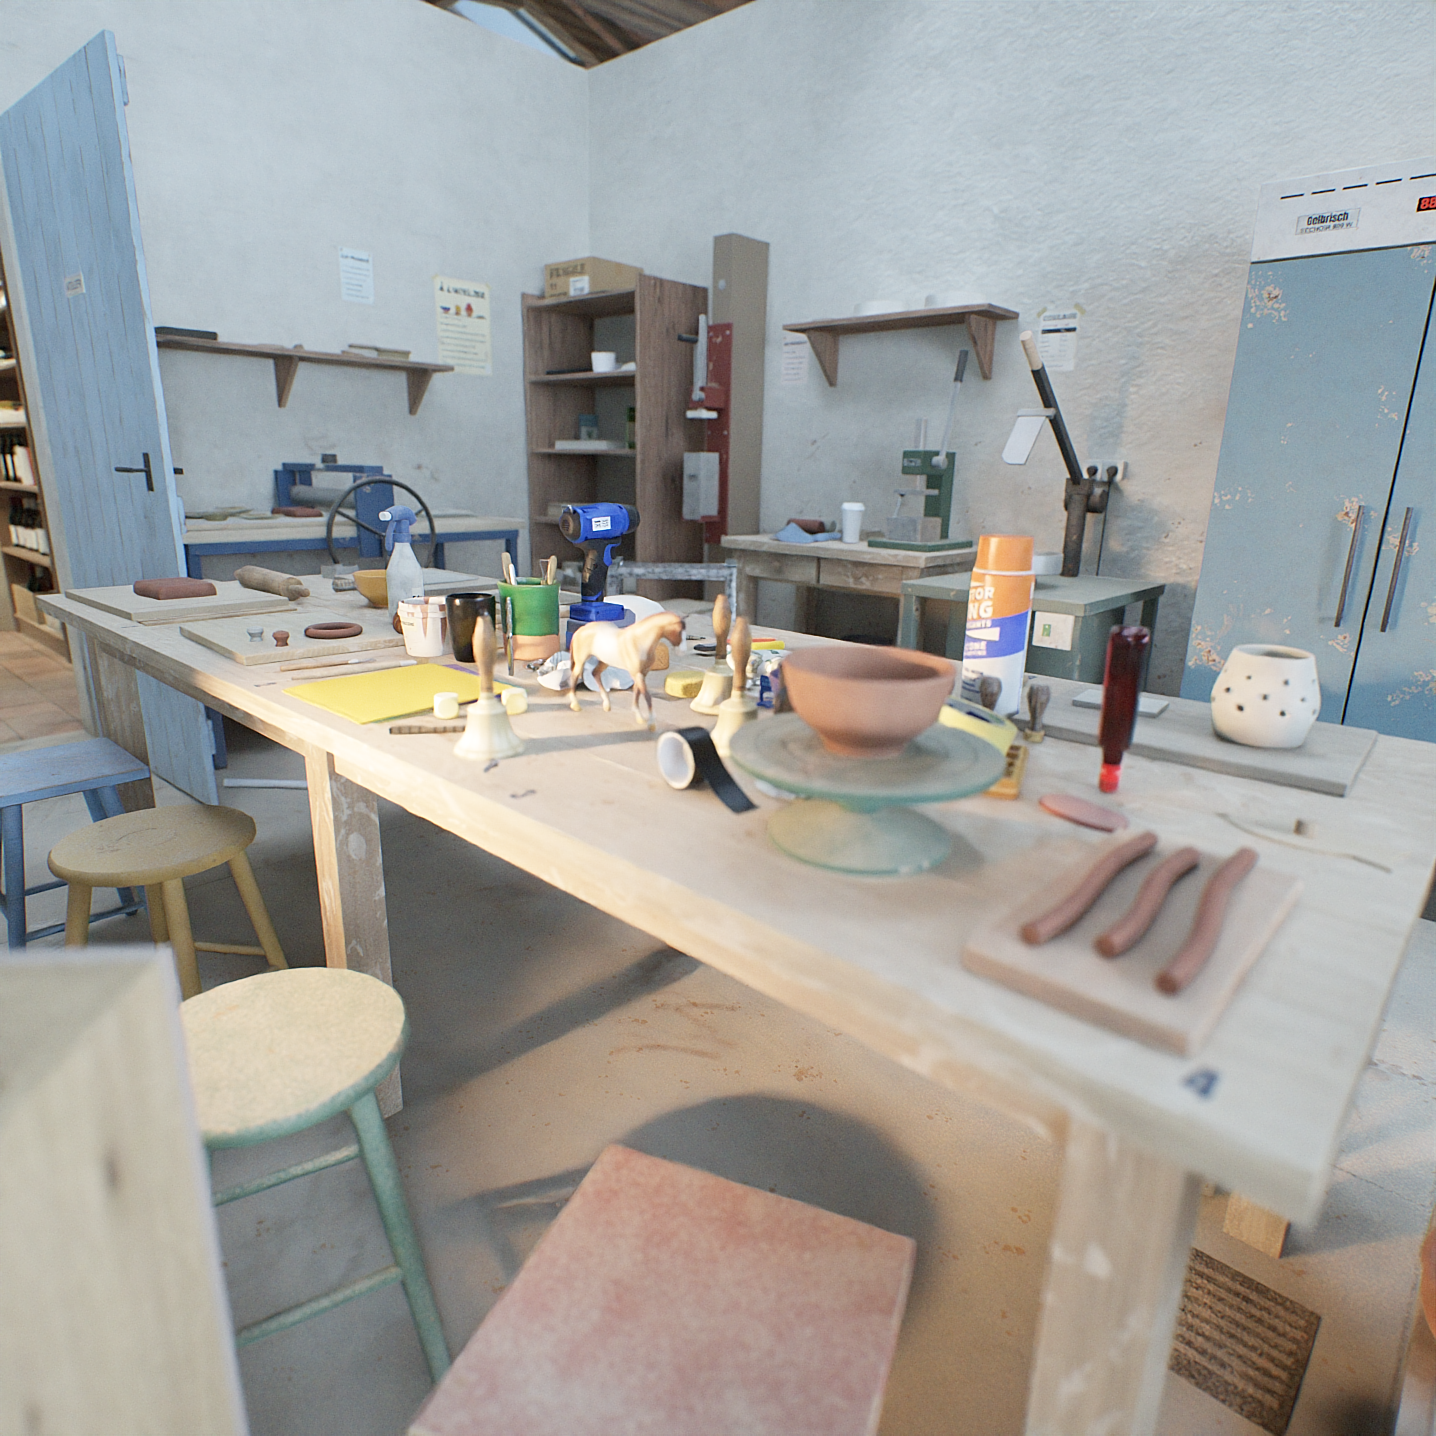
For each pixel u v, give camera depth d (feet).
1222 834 2.869
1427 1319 3.356
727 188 13.549
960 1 10.783
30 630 17.592
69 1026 1.459
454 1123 5.057
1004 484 11.498
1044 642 8.645
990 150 10.863
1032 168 10.578
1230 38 9.082
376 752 3.519
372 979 3.793
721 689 4.098
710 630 6.173
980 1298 4.061
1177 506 10.190
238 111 11.493
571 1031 5.894
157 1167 1.645
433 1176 4.681
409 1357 3.738
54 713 12.714
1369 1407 3.623
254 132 11.668
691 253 14.239
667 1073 5.510
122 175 7.837
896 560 10.571
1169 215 9.723
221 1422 1.896
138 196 10.905
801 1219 2.634
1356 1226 4.497
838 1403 2.120
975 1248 4.321
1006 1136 5.052
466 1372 2.172
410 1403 3.556
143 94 10.748
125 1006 1.544
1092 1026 1.861
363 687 4.347
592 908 7.519
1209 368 9.732
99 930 7.003
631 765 3.396
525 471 15.670
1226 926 2.163
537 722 3.924
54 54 10.093
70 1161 1.391
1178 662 10.484
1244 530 7.951
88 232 8.581
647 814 2.928
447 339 14.147
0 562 18.060
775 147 12.862
